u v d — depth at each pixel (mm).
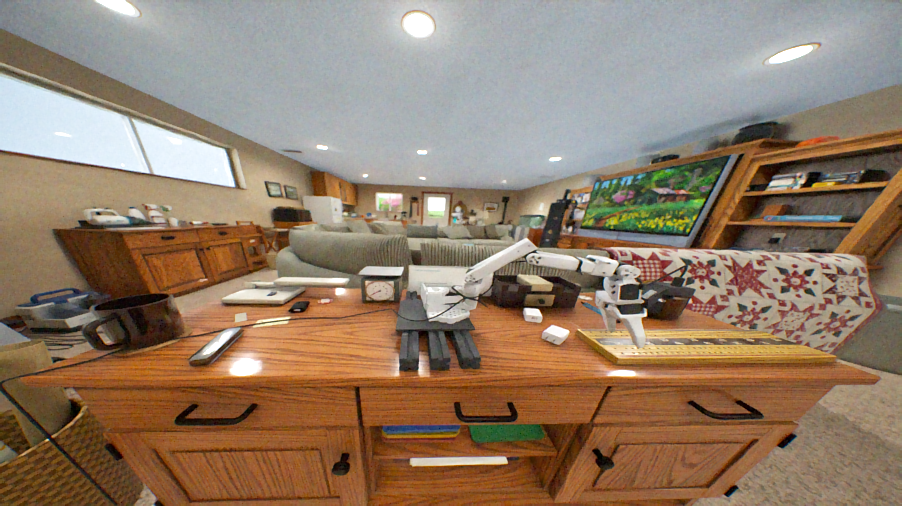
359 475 432
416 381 323
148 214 1983
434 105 2052
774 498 659
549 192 5766
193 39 1357
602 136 2640
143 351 352
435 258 819
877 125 1599
